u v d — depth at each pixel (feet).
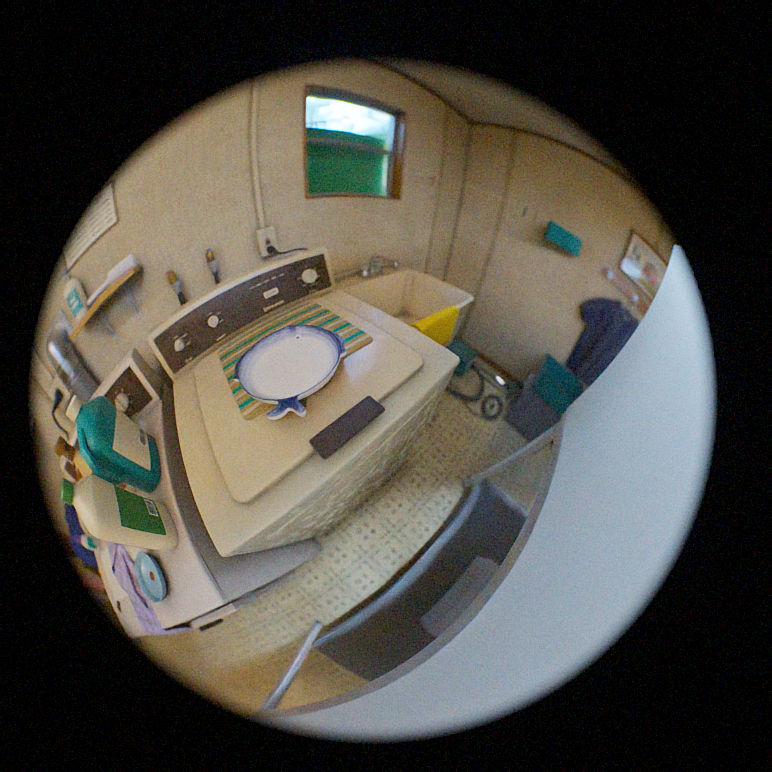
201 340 1.423
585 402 1.076
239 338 1.549
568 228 1.657
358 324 1.660
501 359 5.487
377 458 1.578
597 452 0.657
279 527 0.989
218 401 1.149
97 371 0.667
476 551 2.334
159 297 1.122
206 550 0.716
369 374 1.319
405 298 3.919
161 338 1.078
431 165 1.932
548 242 2.325
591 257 1.634
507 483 3.683
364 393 1.227
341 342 1.334
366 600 2.352
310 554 2.282
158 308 1.183
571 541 0.453
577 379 3.549
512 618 0.349
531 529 0.862
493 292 4.416
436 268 4.705
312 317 1.711
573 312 2.847
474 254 4.073
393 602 1.900
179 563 0.508
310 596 2.316
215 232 1.183
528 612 0.313
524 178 1.491
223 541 0.694
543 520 0.799
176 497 0.790
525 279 3.452
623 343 1.809
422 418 1.945
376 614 1.765
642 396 0.363
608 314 1.927
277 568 1.291
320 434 1.039
